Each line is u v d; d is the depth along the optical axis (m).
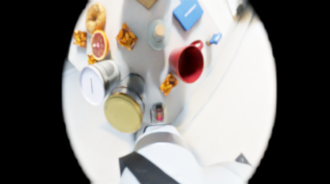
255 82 0.128
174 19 0.185
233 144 0.128
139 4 0.141
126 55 0.190
